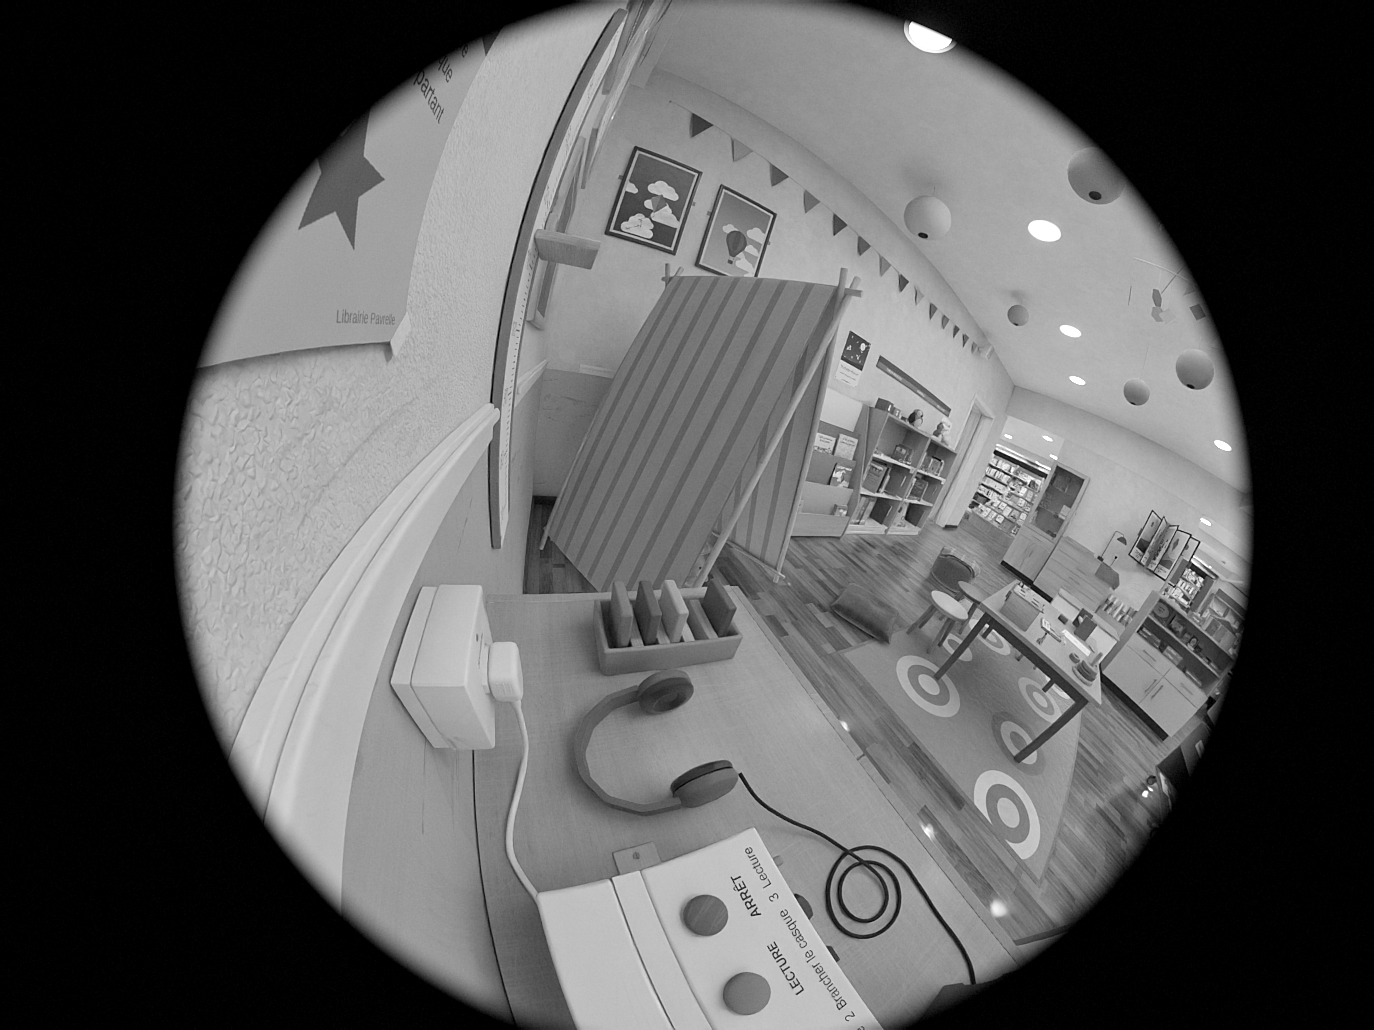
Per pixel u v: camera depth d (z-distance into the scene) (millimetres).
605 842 203
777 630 1483
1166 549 1679
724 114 1020
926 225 1243
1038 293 1556
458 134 69
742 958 97
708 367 1133
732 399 1055
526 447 1092
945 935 125
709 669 435
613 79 289
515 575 877
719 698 394
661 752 305
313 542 66
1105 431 2622
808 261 1758
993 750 968
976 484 4739
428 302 128
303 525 60
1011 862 496
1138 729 1022
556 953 78
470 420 265
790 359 952
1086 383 2244
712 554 1004
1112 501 2600
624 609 366
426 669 124
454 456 198
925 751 964
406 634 136
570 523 1415
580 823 212
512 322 331
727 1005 66
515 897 132
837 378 2364
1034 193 741
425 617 152
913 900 169
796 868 210
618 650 362
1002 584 3118
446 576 233
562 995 72
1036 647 934
